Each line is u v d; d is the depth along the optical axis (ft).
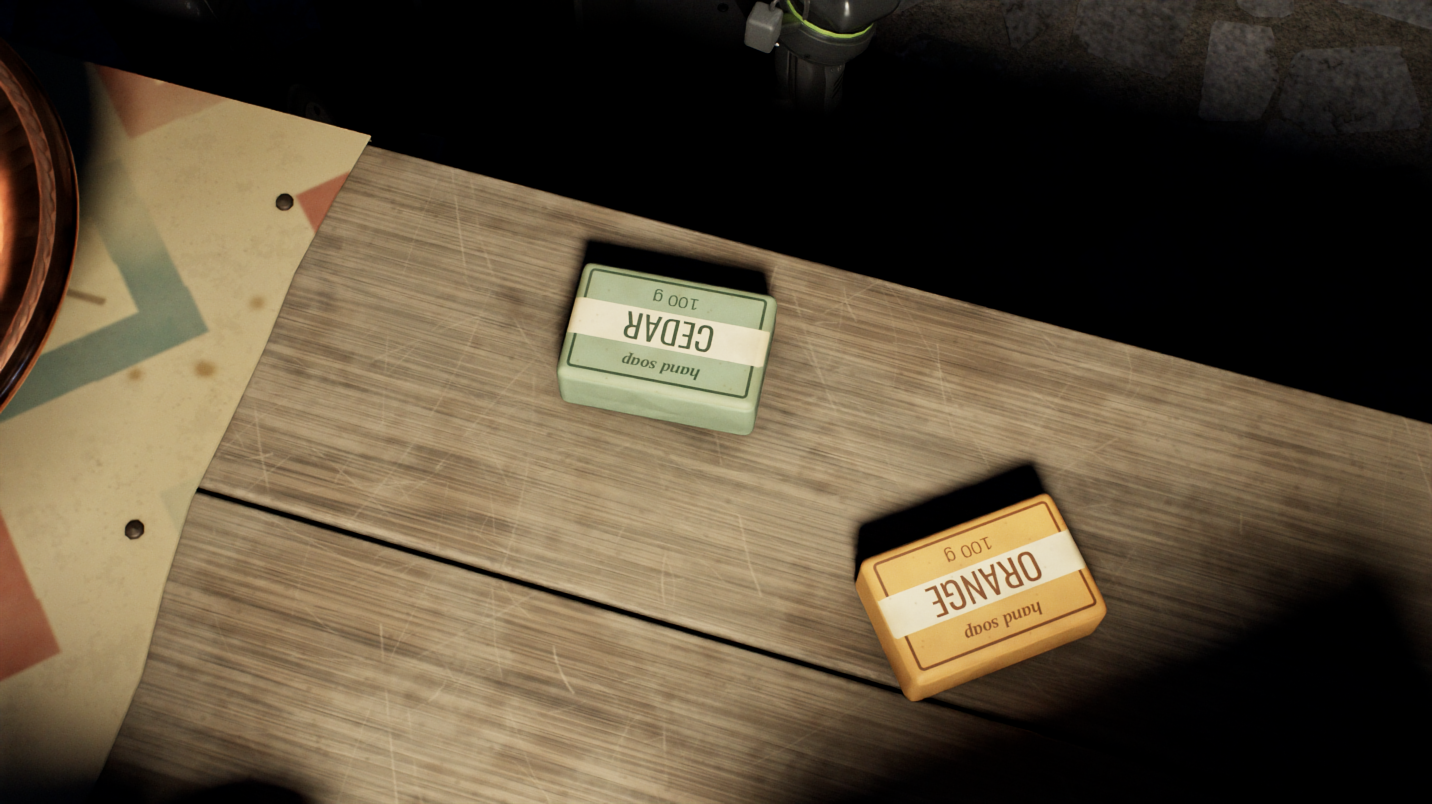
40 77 2.524
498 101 4.367
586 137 4.551
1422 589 2.240
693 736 2.152
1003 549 2.156
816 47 3.663
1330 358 5.235
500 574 2.249
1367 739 2.160
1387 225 5.420
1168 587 2.237
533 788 2.124
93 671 2.173
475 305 2.388
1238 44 5.690
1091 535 2.264
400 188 2.461
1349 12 5.752
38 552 2.234
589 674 2.182
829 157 4.538
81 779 2.119
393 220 2.440
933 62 5.645
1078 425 2.327
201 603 2.213
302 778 2.126
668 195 4.484
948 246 5.374
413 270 2.409
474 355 2.358
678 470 2.294
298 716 2.156
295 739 2.145
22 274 2.062
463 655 2.190
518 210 2.449
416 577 2.230
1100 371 2.359
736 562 2.244
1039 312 5.286
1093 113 5.577
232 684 2.172
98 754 2.131
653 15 4.708
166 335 2.360
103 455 2.289
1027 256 5.363
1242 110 5.583
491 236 2.432
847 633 2.208
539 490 2.281
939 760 2.143
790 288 2.404
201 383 2.332
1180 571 2.246
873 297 2.400
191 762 2.132
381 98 4.171
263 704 2.162
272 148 2.481
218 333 2.362
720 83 4.623
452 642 2.197
